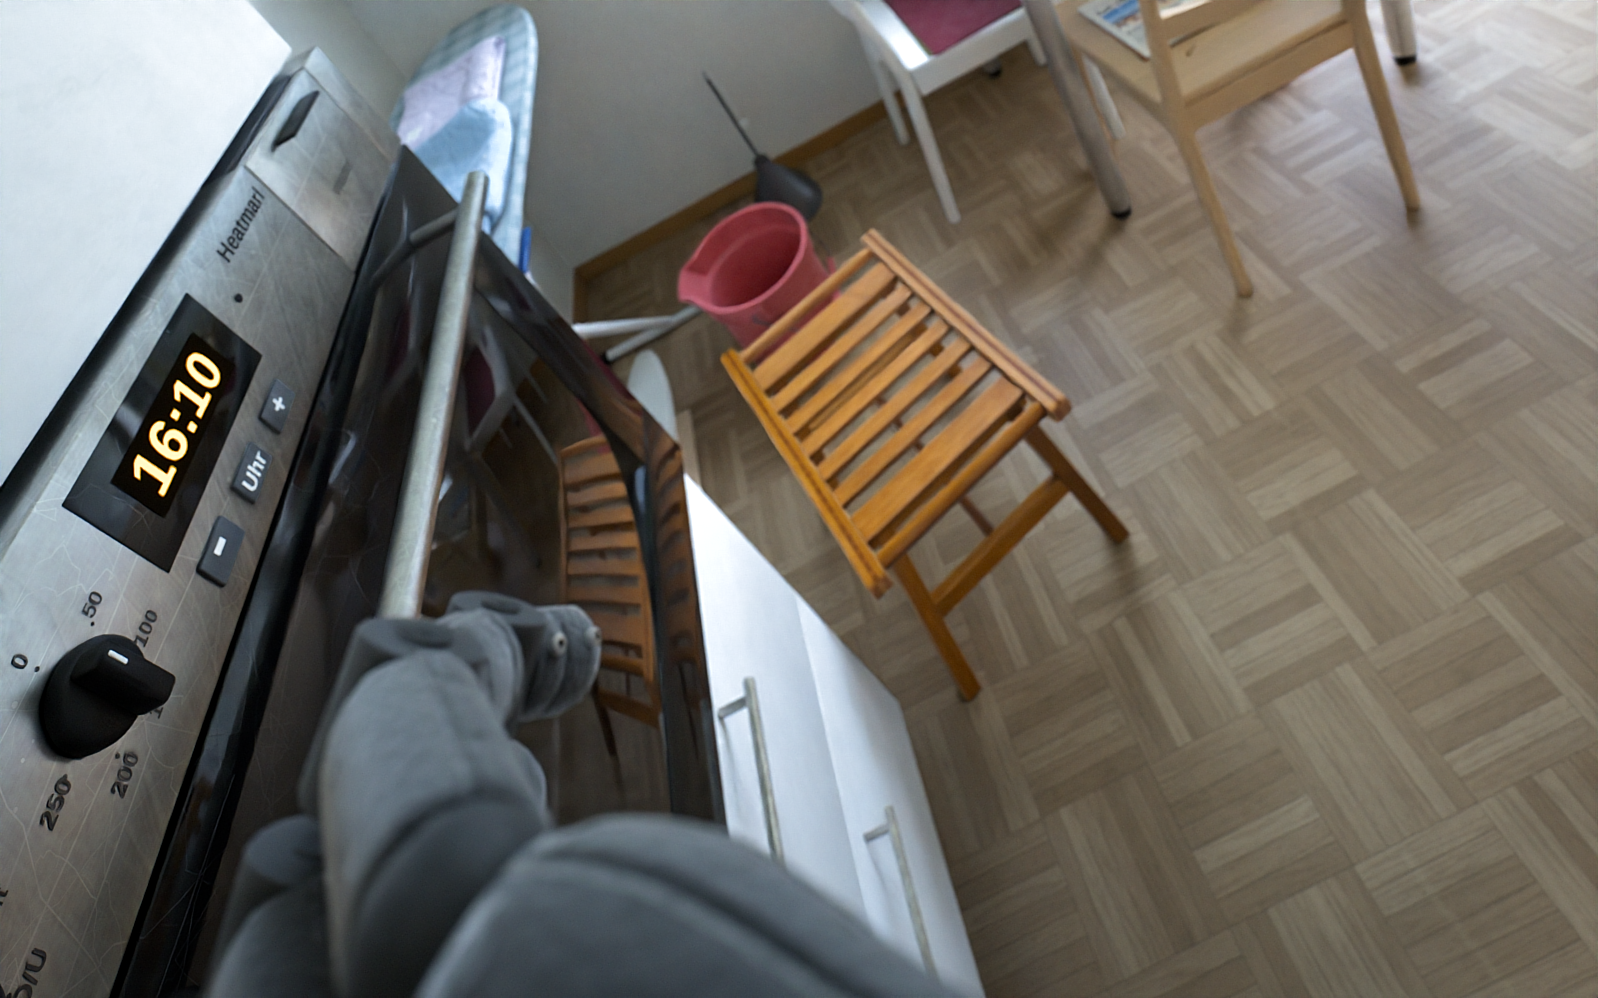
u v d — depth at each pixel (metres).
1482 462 1.232
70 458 0.350
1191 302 1.623
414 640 0.107
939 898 1.001
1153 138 1.977
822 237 2.220
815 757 0.892
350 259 0.584
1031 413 1.184
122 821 0.303
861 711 1.084
